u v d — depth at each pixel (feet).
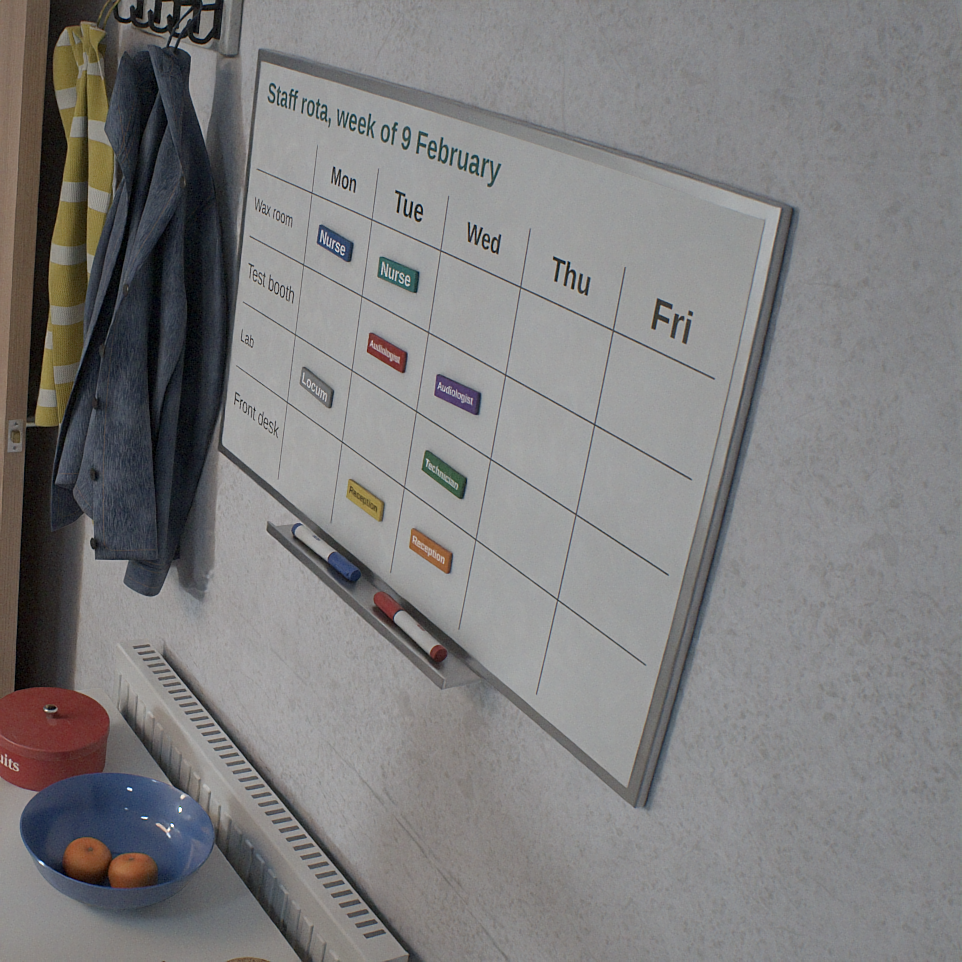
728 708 3.807
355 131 5.249
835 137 3.285
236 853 6.222
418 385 5.027
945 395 3.065
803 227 3.417
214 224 6.309
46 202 8.620
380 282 5.194
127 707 7.330
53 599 9.133
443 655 4.897
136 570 6.863
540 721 4.531
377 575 5.392
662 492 3.926
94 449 6.592
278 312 5.935
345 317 5.444
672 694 3.982
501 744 4.820
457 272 4.746
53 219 8.529
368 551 5.438
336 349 5.528
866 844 3.362
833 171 3.305
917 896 3.211
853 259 3.279
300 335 5.781
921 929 3.199
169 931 5.581
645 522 4.002
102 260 6.577
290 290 5.824
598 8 4.028
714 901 3.890
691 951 3.986
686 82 3.738
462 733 5.034
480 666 4.820
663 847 4.085
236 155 6.265
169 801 6.049
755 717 3.712
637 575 4.050
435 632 5.061
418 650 4.971
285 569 6.185
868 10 3.135
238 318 6.279
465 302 4.721
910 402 3.162
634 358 3.985
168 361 6.440
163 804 6.061
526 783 4.701
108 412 6.532
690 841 3.975
